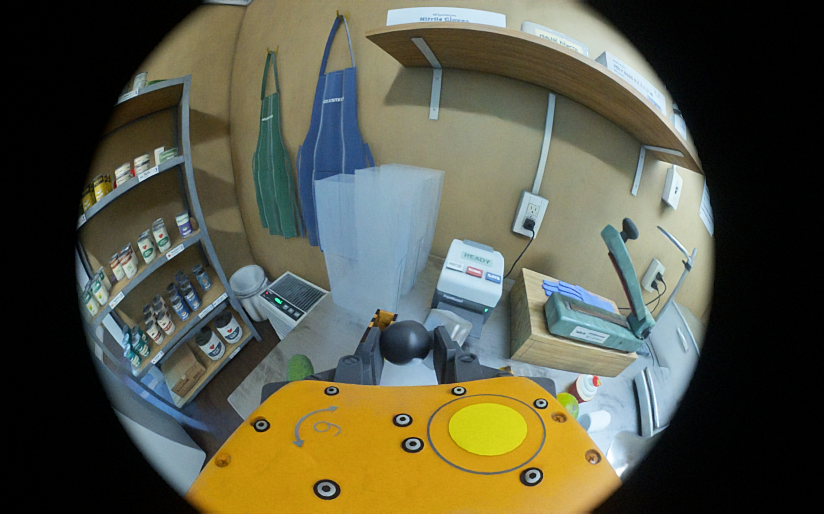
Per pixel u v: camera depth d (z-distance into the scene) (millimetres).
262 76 529
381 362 121
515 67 234
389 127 516
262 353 1053
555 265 499
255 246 1274
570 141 313
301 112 586
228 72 527
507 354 345
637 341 163
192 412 483
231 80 584
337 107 521
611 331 202
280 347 323
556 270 503
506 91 328
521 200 446
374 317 321
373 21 303
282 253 1116
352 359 91
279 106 600
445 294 398
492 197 503
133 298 380
